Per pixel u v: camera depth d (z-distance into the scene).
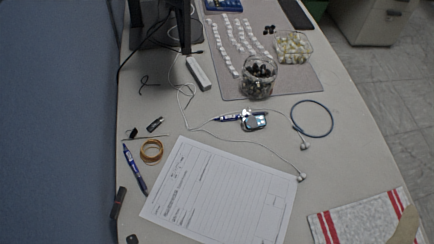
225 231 0.519
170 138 0.631
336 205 0.559
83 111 0.485
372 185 0.589
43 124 0.317
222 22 0.889
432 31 2.404
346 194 0.575
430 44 2.246
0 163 0.213
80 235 0.379
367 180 0.596
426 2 2.823
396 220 0.536
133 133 0.619
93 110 0.551
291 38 0.807
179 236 0.508
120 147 0.609
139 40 0.803
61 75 0.391
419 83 1.890
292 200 0.562
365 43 2.008
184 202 0.548
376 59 1.996
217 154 0.615
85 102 0.502
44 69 0.331
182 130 0.646
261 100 0.711
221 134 0.646
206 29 0.861
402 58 2.047
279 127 0.667
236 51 0.809
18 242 0.217
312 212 0.549
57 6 0.379
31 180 0.268
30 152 0.275
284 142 0.644
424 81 1.911
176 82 0.729
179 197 0.553
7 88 0.238
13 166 0.236
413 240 0.505
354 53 2.007
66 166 0.375
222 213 0.540
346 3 1.993
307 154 0.629
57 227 0.310
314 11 1.981
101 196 0.525
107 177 0.593
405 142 1.555
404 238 0.506
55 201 0.319
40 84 0.317
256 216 0.540
